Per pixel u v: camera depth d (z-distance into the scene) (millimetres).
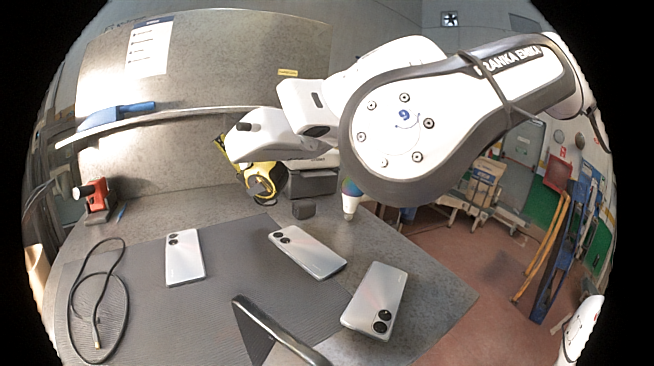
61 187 644
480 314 1181
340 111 220
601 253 963
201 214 508
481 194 2210
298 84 202
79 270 231
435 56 153
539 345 752
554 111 98
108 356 132
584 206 599
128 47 312
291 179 599
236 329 247
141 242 368
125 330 186
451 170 111
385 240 487
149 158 527
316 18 3032
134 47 326
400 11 3552
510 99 83
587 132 1171
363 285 338
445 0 2940
